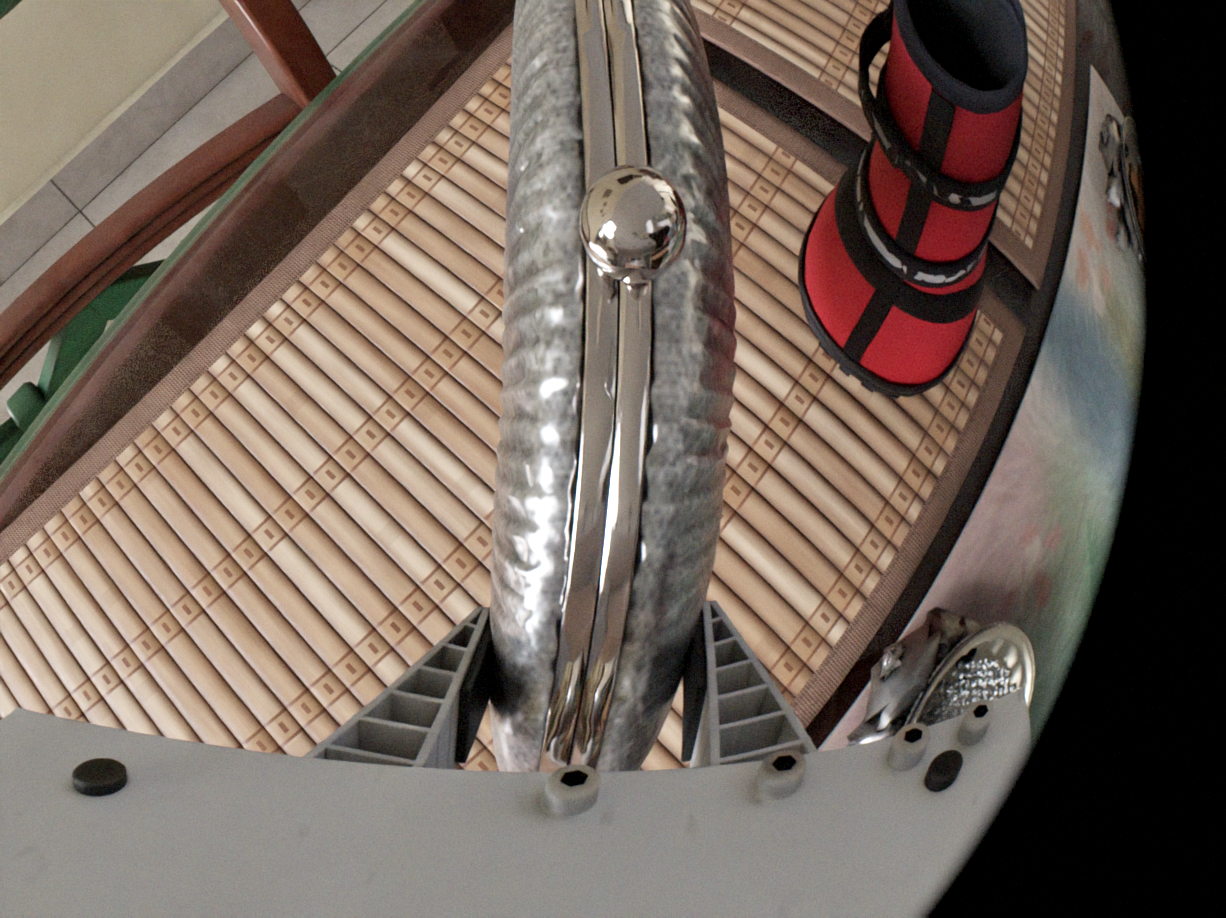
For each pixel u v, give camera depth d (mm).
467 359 349
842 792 54
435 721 128
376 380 364
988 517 194
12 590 396
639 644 122
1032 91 234
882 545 225
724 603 254
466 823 76
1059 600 144
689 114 134
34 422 471
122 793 92
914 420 236
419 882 68
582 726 128
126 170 1561
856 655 213
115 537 386
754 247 304
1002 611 171
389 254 387
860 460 245
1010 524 185
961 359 230
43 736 107
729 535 264
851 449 249
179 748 101
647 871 59
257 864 76
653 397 124
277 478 365
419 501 332
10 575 400
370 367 368
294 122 482
